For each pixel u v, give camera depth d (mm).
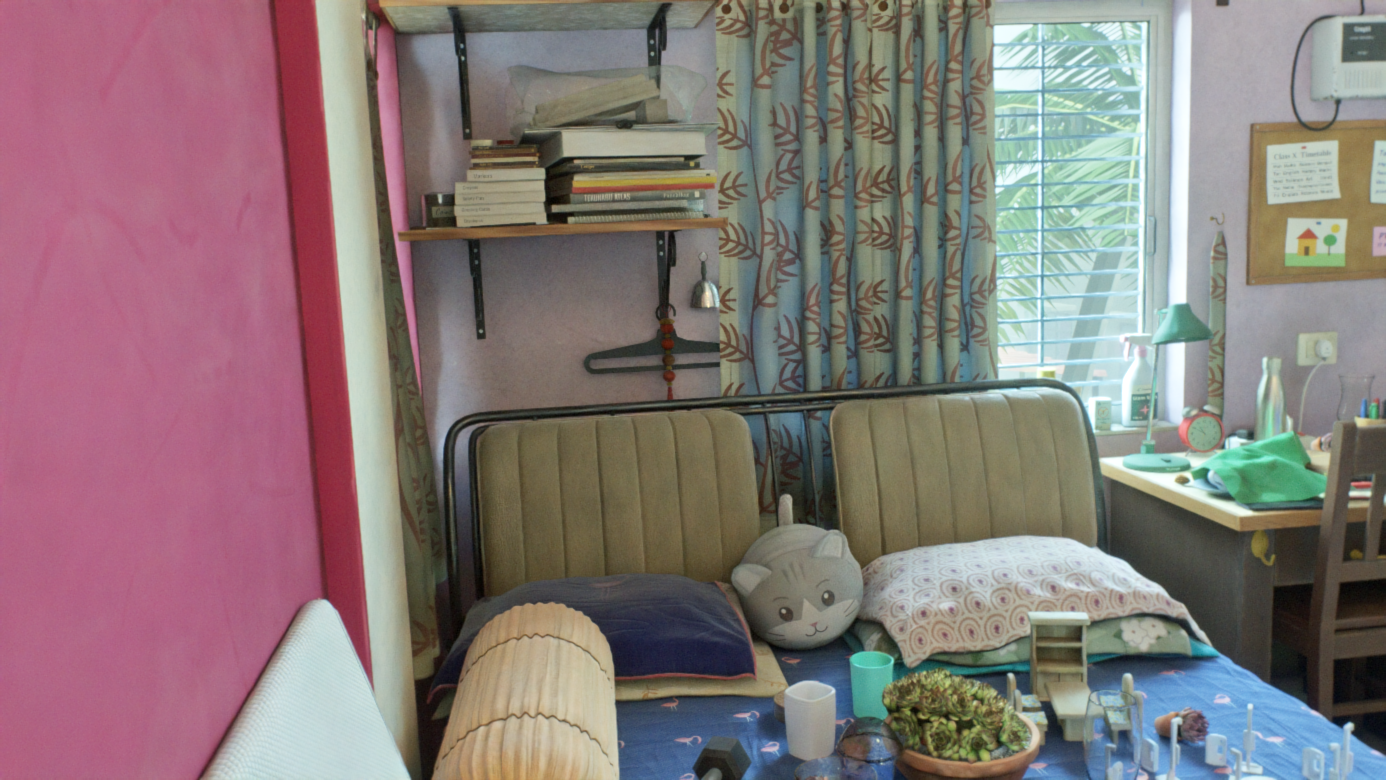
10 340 598
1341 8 2981
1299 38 2977
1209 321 3052
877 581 2383
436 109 2717
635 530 2509
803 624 2240
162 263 856
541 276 2803
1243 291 3053
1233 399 3093
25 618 596
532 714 1557
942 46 2771
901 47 2690
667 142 2536
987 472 2625
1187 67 2958
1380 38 2900
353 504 1417
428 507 2547
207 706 900
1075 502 2632
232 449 1020
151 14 867
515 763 1418
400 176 2688
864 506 2573
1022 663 2164
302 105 1345
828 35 2666
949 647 2135
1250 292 3056
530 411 2620
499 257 2783
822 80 2755
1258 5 2950
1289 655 3211
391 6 2355
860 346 2800
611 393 2866
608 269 2822
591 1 2404
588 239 2806
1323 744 1828
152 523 799
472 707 1622
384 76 2653
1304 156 3011
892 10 2737
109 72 769
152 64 862
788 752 1885
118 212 770
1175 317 2683
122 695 724
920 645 2123
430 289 2772
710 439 2568
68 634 648
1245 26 2953
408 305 2731
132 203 798
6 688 570
